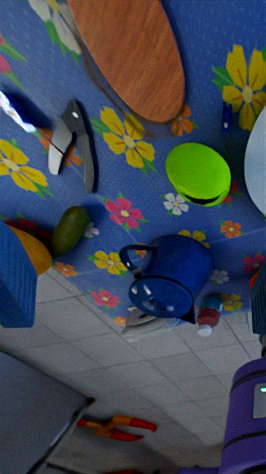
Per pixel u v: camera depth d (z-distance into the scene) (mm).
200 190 461
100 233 636
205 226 619
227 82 476
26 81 501
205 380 2285
